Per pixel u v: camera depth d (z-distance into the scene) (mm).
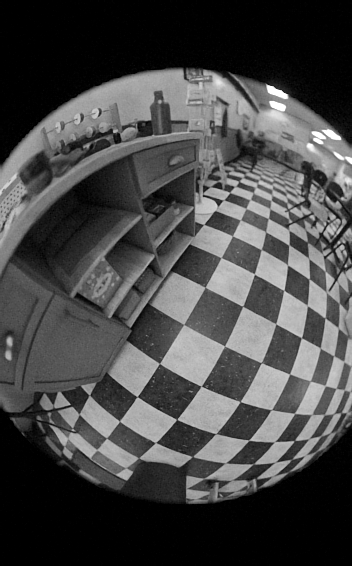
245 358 776
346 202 509
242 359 775
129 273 661
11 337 120
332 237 1234
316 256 1112
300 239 1220
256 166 2519
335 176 3026
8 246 90
